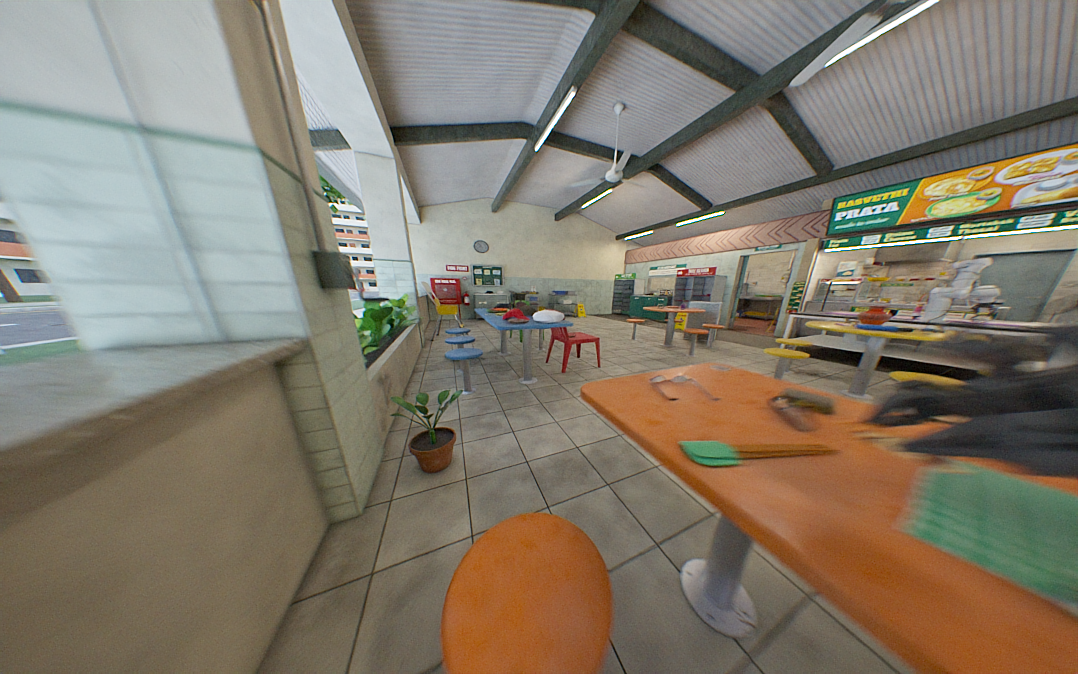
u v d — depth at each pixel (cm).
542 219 715.8
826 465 40.4
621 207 651.9
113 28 50.1
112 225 55.9
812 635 64.7
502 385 228.0
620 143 399.0
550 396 206.1
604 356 331.5
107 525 36.2
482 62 238.3
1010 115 257.2
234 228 63.4
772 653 61.4
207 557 49.2
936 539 28.4
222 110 58.2
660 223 656.4
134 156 54.6
